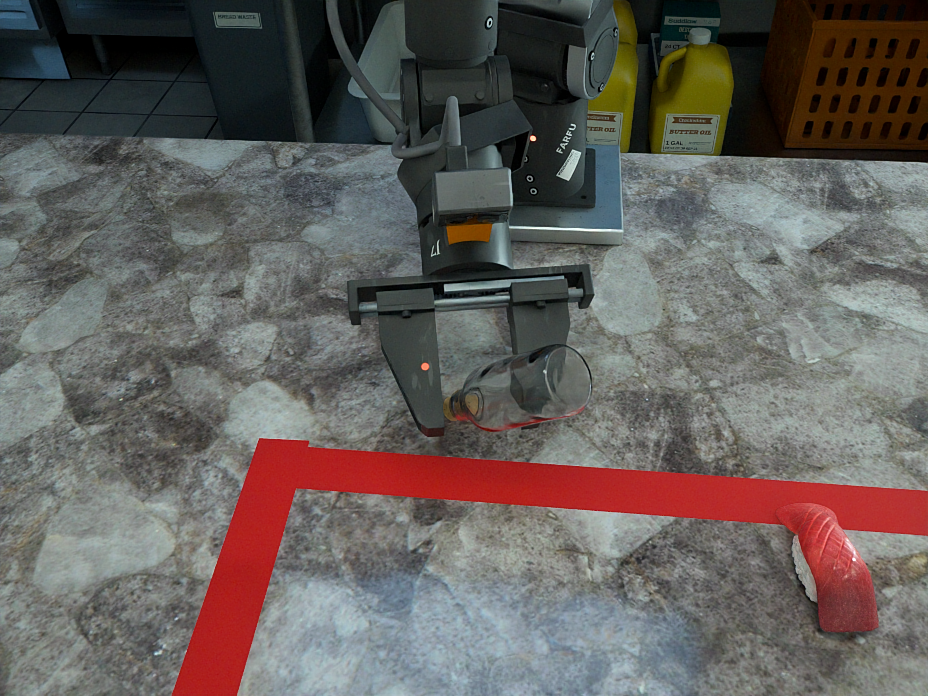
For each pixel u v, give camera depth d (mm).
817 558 480
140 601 502
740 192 786
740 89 2129
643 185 798
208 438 590
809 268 706
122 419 604
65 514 548
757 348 641
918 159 1887
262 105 2206
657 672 465
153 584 510
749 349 641
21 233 765
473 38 540
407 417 600
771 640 477
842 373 621
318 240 748
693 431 585
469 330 662
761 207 769
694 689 458
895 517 532
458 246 534
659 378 621
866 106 1853
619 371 627
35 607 501
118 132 2517
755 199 778
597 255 725
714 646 475
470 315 674
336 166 832
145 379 632
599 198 757
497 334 658
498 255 539
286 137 2265
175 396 619
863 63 1791
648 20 2320
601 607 493
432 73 555
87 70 2804
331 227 761
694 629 482
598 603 495
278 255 734
